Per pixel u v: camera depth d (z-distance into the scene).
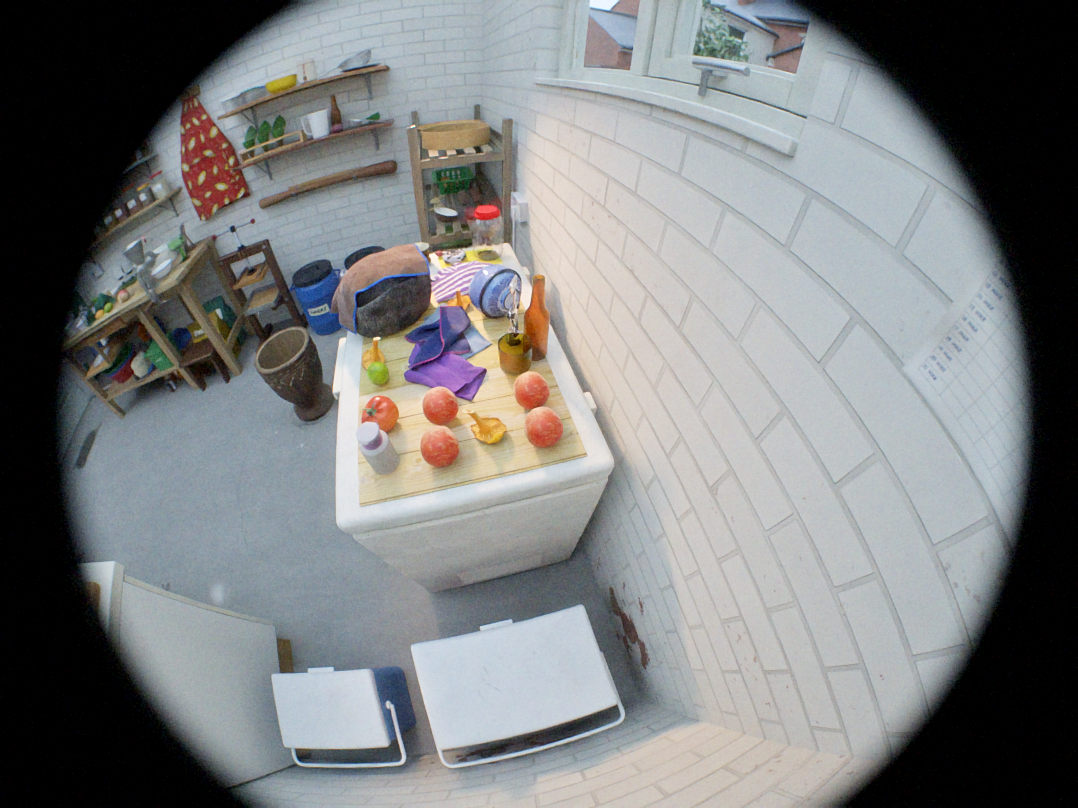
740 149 0.304
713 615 0.573
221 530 1.285
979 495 0.139
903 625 0.202
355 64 1.010
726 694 0.530
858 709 0.233
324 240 1.905
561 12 0.594
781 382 0.364
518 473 0.691
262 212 1.552
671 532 0.703
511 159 1.162
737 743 0.437
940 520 0.177
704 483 0.563
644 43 0.417
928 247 0.152
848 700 0.252
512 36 0.824
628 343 0.731
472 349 0.871
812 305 0.294
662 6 0.334
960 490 0.158
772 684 0.402
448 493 0.656
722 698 0.544
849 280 0.241
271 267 1.682
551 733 0.941
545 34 0.652
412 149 1.011
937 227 0.137
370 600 1.232
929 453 0.189
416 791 0.553
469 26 1.114
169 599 0.535
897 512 0.225
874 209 0.187
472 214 1.388
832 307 0.270
